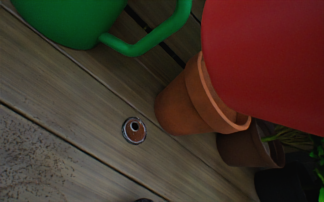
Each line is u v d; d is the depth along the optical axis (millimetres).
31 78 212
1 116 179
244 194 410
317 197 429
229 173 403
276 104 60
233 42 63
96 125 241
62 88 231
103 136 242
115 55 317
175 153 317
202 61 308
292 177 393
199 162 350
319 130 57
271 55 52
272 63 53
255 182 458
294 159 776
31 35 233
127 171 244
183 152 332
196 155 355
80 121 229
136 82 325
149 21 413
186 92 253
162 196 267
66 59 252
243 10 58
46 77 224
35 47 230
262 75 57
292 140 340
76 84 246
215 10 70
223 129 243
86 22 222
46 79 223
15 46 215
